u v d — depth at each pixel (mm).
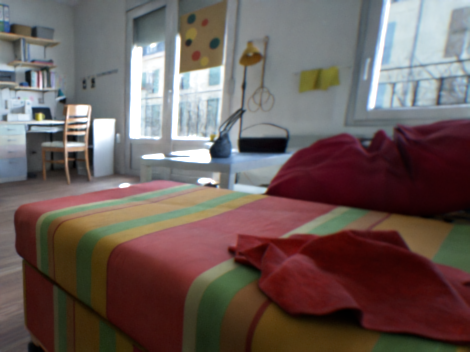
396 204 691
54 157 4810
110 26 4043
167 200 792
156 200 795
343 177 758
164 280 405
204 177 3223
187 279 387
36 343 823
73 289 576
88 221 620
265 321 308
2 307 1109
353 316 295
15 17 4149
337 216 606
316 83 2320
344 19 2169
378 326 277
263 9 2572
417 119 1961
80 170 4250
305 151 889
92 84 4467
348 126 2238
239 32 2747
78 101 4795
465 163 618
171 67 3364
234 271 391
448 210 645
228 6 2803
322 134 2295
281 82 2527
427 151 677
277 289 317
